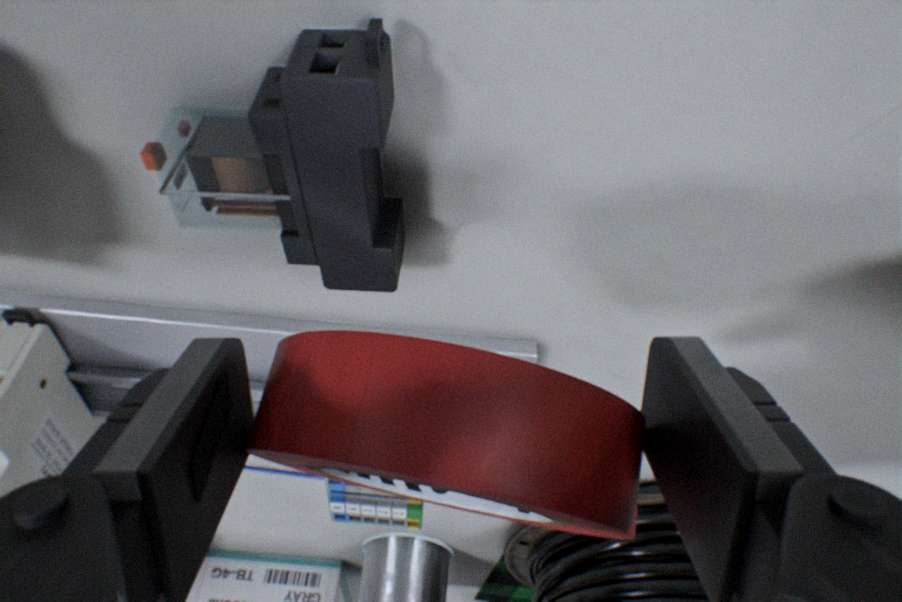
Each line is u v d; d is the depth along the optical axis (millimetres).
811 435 302
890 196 200
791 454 78
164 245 241
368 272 207
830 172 195
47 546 64
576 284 239
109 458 78
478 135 195
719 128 187
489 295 247
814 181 198
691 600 320
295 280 249
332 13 170
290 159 177
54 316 265
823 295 234
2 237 244
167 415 86
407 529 420
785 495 76
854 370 264
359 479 127
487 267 236
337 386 91
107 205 228
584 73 177
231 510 419
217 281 253
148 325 265
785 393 279
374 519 286
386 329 265
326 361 94
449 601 521
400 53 177
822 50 168
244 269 247
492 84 182
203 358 100
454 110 189
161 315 264
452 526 411
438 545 426
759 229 213
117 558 63
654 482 347
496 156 200
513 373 89
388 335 91
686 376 94
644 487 341
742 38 167
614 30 168
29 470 262
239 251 240
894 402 278
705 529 87
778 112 182
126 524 74
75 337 275
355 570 485
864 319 241
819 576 60
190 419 88
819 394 278
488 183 208
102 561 62
